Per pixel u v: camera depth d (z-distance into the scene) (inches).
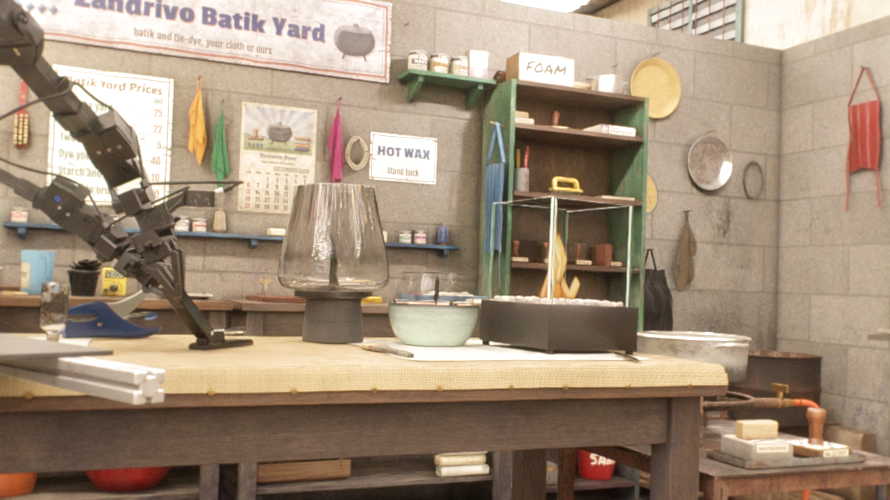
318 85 139.89
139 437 45.87
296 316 118.73
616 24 162.24
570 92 146.30
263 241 135.94
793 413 148.90
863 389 155.46
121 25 128.07
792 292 171.97
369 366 49.43
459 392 51.24
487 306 68.99
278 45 137.02
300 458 49.17
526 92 147.41
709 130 170.11
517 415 54.54
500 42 152.76
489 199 142.46
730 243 171.53
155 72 130.24
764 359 150.36
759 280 174.16
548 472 143.39
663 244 165.32
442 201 147.85
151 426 46.12
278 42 137.03
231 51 134.17
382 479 126.14
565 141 153.07
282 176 137.22
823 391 163.73
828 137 165.44
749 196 171.76
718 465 64.24
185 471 126.96
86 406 43.39
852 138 158.95
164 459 46.34
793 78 174.39
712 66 170.71
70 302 106.67
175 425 46.59
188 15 131.80
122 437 45.55
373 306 121.71
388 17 144.25
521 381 52.80
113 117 49.14
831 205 164.01
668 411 58.94
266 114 136.45
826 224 164.90
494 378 52.16
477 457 130.88
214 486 113.60
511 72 144.91
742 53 173.68
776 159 176.52
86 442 44.88
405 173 145.17
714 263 169.91
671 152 166.49
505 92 143.02
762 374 150.43
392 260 144.14
